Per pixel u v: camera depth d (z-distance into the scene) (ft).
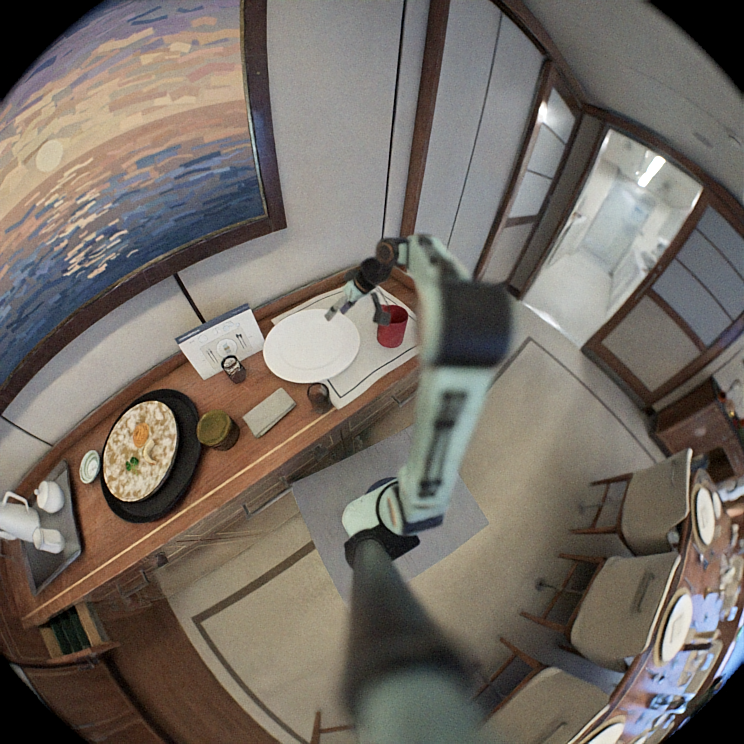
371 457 2.114
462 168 2.505
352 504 1.349
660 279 3.448
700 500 1.426
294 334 2.139
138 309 1.321
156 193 0.893
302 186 1.607
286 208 1.672
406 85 1.256
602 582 1.796
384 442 2.205
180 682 1.311
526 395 5.396
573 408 5.247
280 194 1.463
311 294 2.499
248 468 1.449
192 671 1.571
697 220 1.789
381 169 1.913
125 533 1.003
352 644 0.192
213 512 1.263
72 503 0.936
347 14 0.512
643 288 3.968
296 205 1.708
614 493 3.868
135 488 1.151
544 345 6.547
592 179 8.184
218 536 1.757
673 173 2.390
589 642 1.203
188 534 1.303
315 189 1.699
